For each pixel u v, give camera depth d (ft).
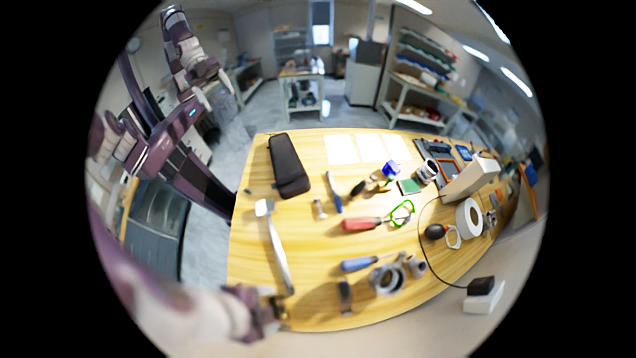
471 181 0.693
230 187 4.637
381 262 0.876
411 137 1.712
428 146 1.440
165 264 1.830
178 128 0.890
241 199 1.207
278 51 9.272
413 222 1.036
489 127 6.361
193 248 3.148
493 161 0.602
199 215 3.914
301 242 1.000
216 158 5.552
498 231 0.636
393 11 2.099
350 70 6.211
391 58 4.449
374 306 0.666
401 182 1.236
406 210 1.109
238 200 1.200
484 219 0.738
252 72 10.747
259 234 1.027
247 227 1.055
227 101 3.916
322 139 1.641
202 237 3.450
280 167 1.150
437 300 0.522
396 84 5.730
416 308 0.586
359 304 0.693
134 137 0.347
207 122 6.250
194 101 1.070
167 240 2.341
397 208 1.047
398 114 5.828
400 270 0.655
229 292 0.360
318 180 1.317
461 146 1.668
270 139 1.455
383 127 6.542
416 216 1.065
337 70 10.374
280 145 1.359
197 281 2.468
